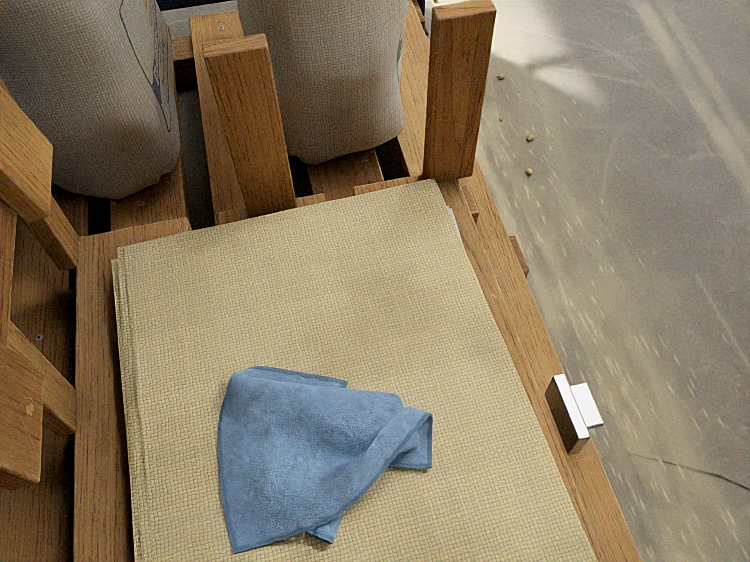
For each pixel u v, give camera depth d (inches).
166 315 23.41
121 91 25.79
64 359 26.74
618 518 23.21
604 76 38.92
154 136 28.41
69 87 24.80
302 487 19.61
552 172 35.12
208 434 21.10
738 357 29.38
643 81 38.65
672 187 34.48
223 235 25.18
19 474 14.33
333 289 23.84
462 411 21.37
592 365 29.28
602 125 36.86
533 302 27.81
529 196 34.30
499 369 22.13
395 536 19.36
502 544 19.22
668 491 26.38
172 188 31.31
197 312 23.42
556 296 31.04
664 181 34.70
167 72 31.60
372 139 30.41
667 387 28.69
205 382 22.01
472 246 26.45
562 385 23.28
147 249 24.88
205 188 34.88
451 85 23.88
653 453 27.19
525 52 40.11
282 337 22.87
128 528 20.95
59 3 22.30
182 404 21.63
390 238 25.02
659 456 27.12
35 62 23.73
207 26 37.51
